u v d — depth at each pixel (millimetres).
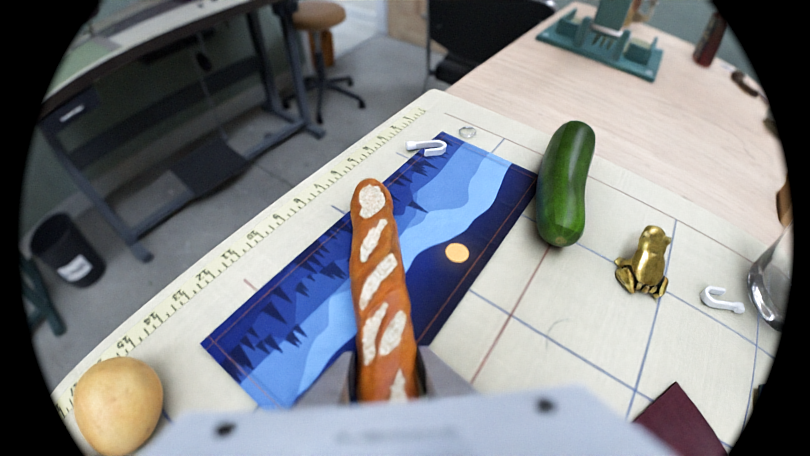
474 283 269
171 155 1692
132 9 1079
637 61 583
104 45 860
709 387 218
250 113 1939
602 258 289
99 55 817
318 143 1777
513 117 455
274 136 1667
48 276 1207
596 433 84
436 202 318
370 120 1924
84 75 764
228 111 1867
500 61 565
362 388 193
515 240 297
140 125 1314
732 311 258
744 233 316
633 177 359
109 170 1470
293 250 282
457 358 231
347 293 256
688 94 550
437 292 259
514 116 457
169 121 1619
